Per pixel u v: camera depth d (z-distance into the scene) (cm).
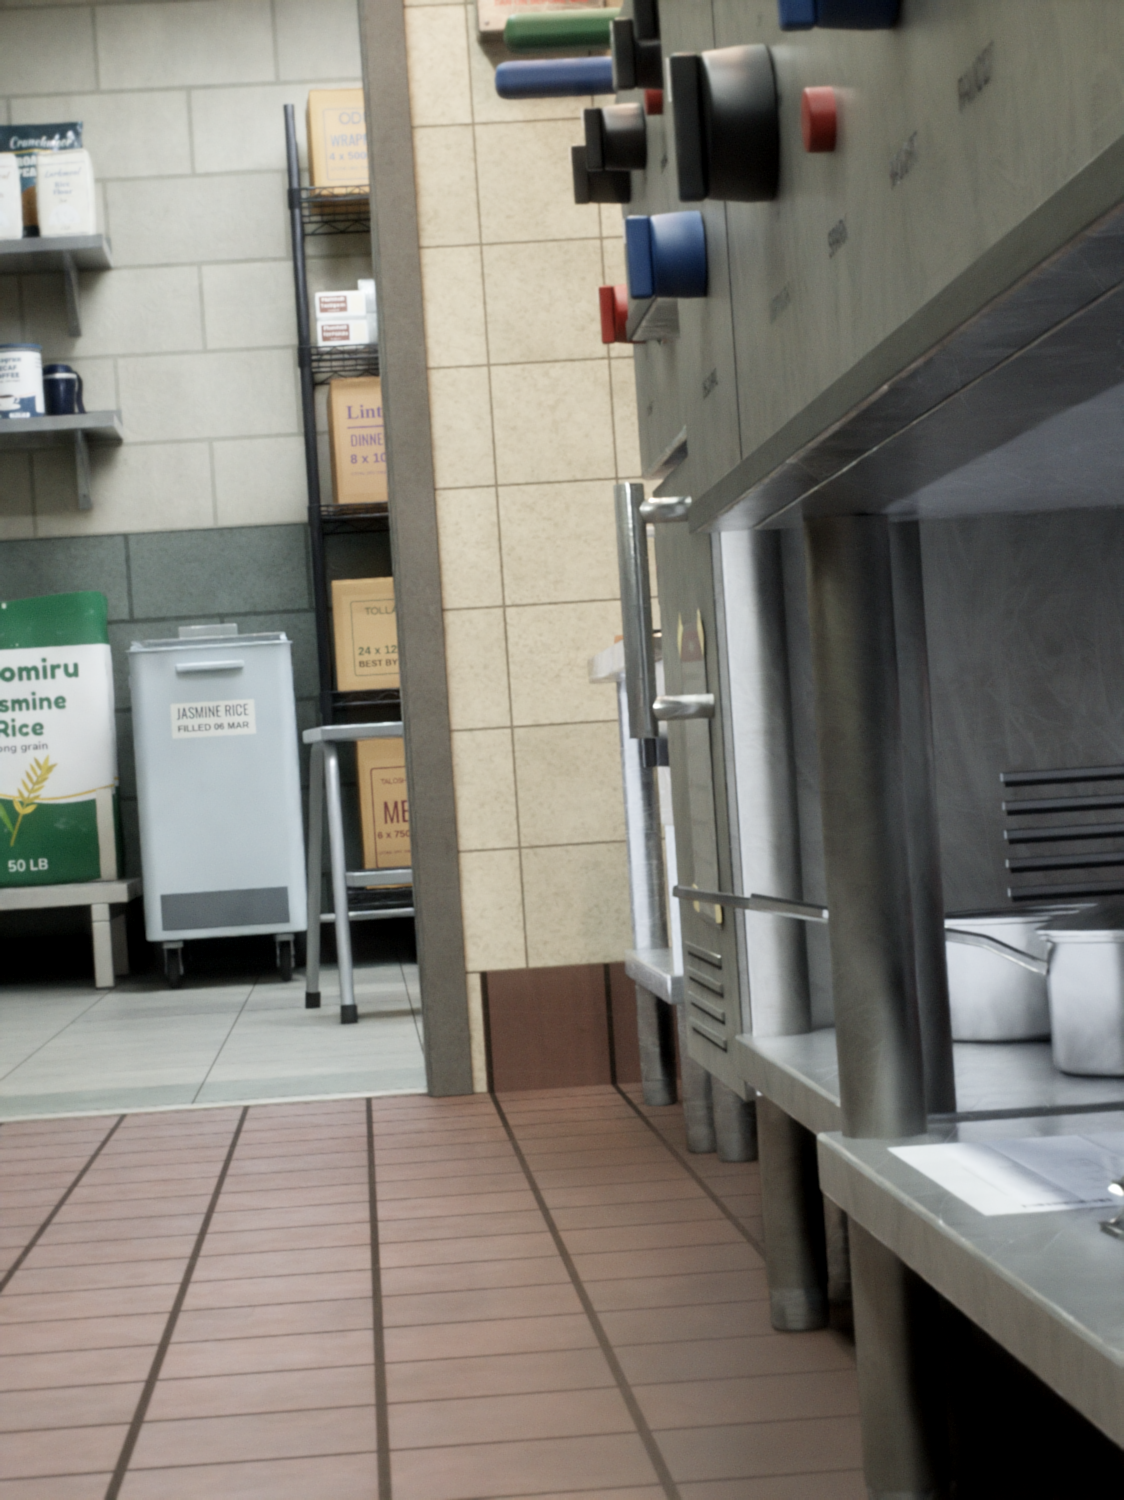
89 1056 530.8
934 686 238.6
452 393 425.0
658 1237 282.5
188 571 776.4
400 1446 199.8
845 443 127.6
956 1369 174.8
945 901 238.4
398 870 572.8
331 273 779.0
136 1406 218.7
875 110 107.3
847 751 164.8
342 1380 223.5
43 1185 351.7
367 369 777.5
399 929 777.8
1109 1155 151.8
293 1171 349.8
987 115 89.5
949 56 94.3
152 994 693.2
